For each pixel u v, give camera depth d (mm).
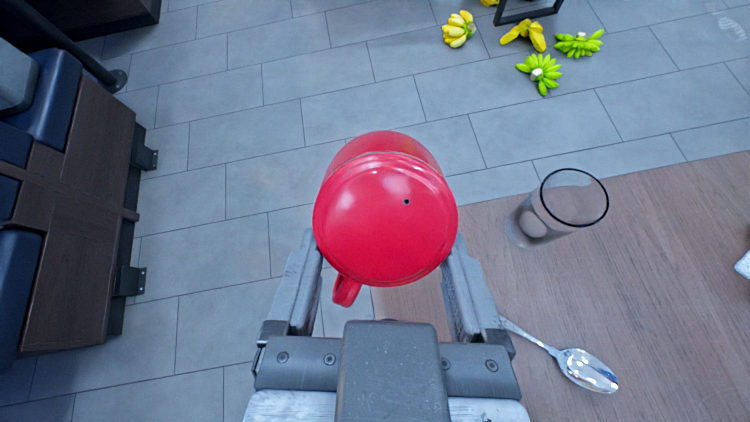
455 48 1577
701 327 398
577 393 387
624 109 1358
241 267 1279
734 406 367
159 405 1125
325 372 107
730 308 403
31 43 1863
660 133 1301
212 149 1508
